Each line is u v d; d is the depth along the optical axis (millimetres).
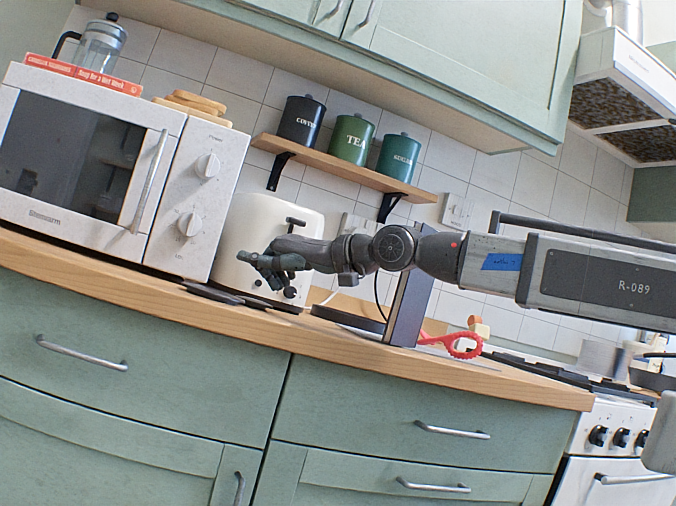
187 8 1197
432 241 843
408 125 1590
